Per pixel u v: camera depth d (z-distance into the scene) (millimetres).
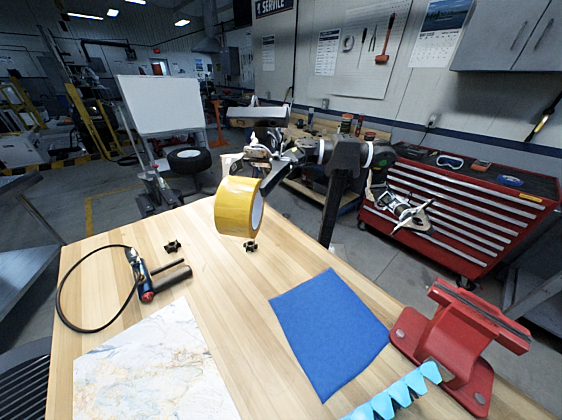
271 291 563
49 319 1292
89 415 346
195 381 391
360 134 2179
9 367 634
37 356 664
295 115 2813
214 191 2771
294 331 474
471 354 380
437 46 1489
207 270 616
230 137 5145
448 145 1655
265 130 394
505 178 1202
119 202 2468
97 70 9554
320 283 587
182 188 2814
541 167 1319
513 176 1292
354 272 627
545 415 365
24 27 7914
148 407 358
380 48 1752
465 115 1511
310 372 409
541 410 370
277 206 2503
